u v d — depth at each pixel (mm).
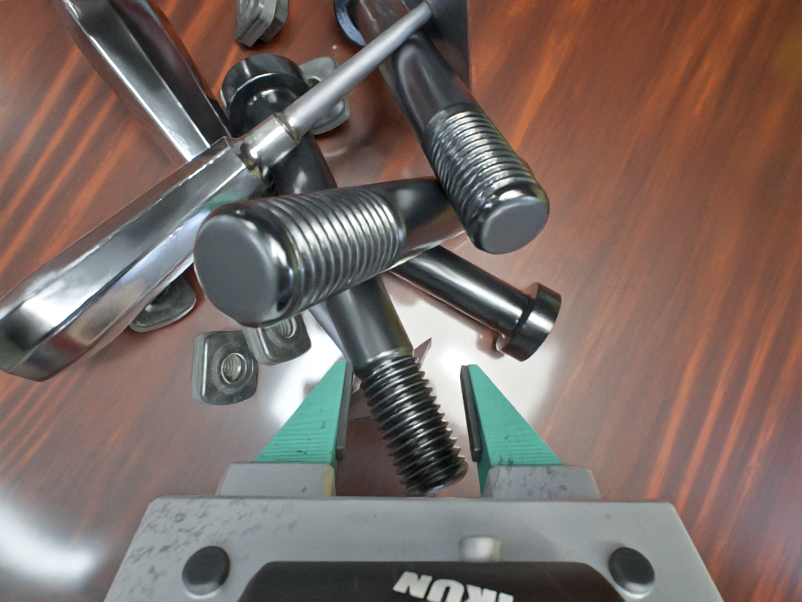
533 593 51
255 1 174
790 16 232
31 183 180
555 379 201
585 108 214
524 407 198
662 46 222
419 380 126
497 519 73
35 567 169
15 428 172
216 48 193
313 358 188
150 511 71
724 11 228
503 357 199
